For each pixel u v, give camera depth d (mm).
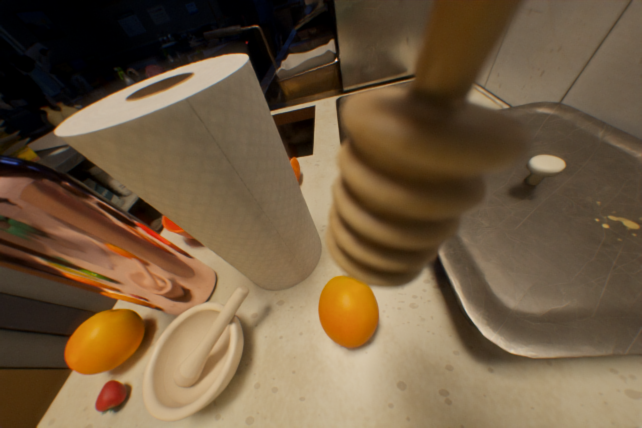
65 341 890
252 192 144
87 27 5208
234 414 194
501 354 182
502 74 419
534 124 278
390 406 176
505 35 400
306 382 199
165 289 222
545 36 326
